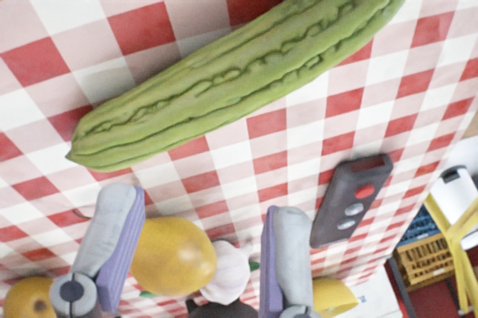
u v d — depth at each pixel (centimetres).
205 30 20.4
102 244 11.8
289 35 17.8
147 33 19.6
